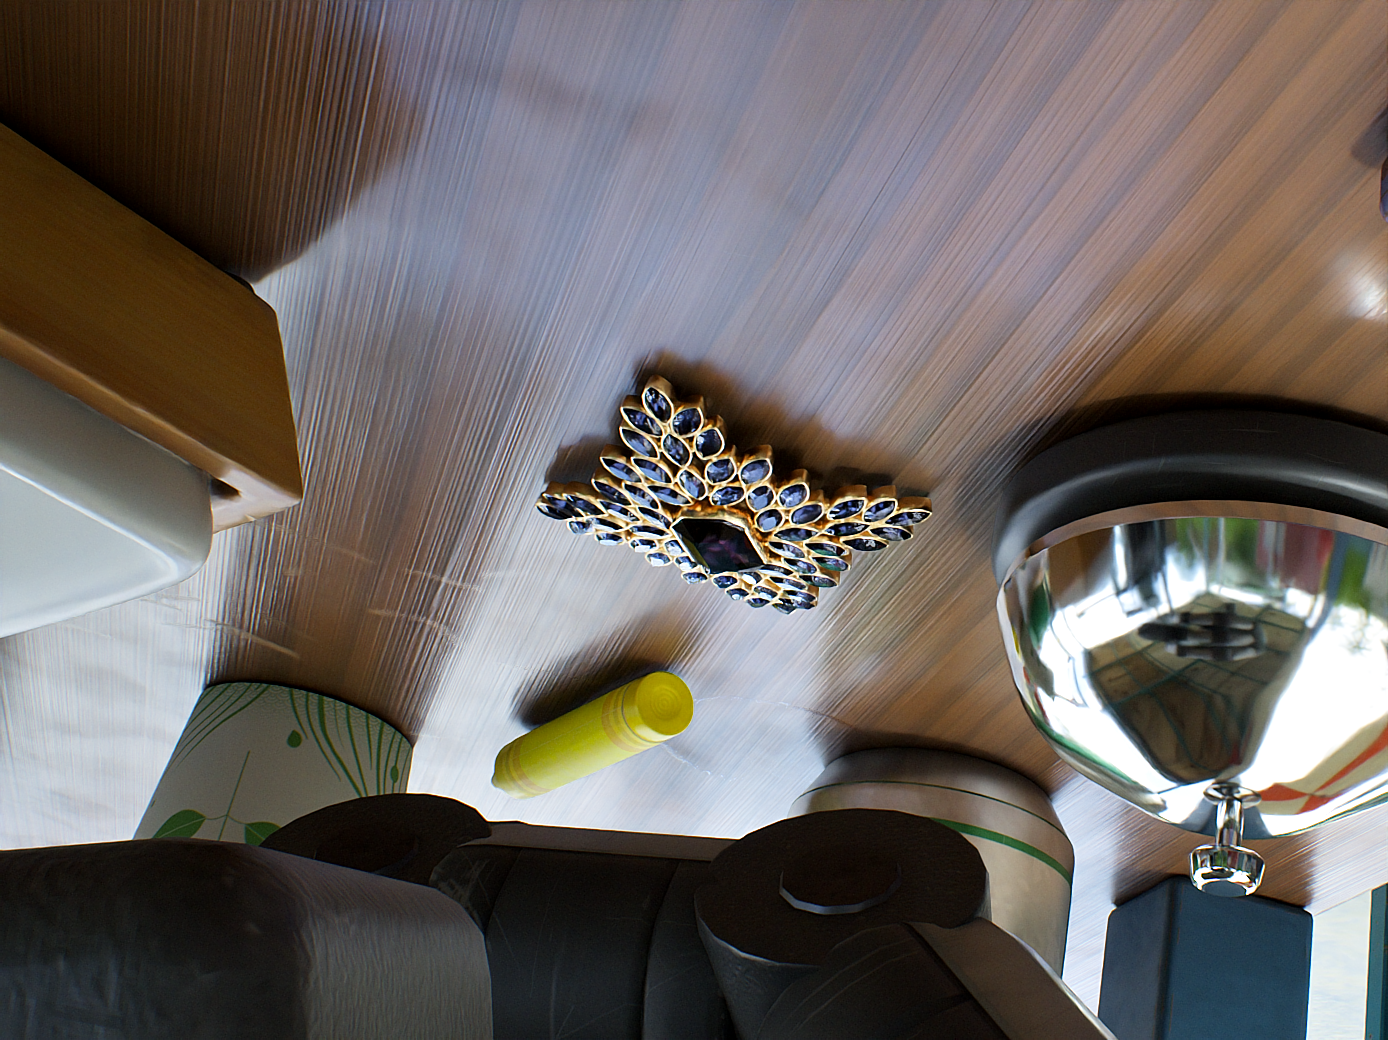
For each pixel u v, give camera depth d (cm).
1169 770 30.1
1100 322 28.7
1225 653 28.8
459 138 27.2
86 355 27.0
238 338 29.8
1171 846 46.8
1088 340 29.1
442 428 34.4
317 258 30.3
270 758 45.2
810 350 30.5
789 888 15.5
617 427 33.5
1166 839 46.5
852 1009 14.0
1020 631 31.3
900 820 16.4
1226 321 28.2
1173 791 30.4
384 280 30.6
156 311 28.6
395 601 41.2
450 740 48.0
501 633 41.8
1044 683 30.9
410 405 33.9
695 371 31.5
